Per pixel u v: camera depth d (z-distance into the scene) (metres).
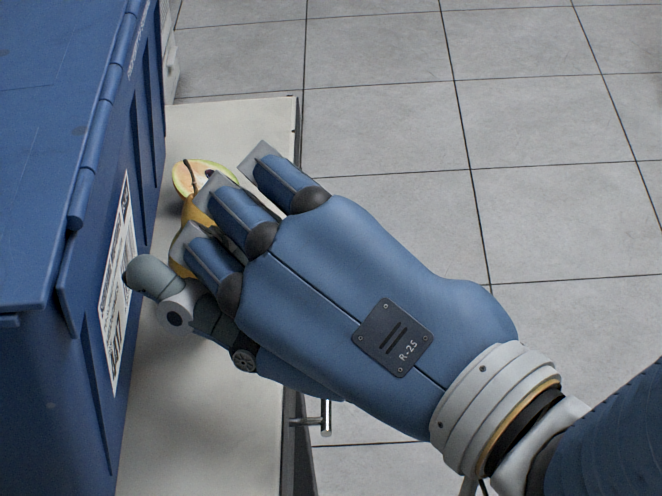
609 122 2.612
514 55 2.894
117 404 0.743
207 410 0.785
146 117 0.898
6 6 0.778
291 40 3.045
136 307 0.842
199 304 0.689
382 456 1.864
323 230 0.636
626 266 2.197
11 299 0.514
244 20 3.167
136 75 0.783
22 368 0.582
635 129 2.581
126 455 0.756
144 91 0.884
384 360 0.631
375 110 2.724
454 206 2.395
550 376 0.612
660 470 0.395
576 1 3.125
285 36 3.067
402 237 2.325
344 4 3.198
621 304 2.110
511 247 2.272
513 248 2.269
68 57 0.702
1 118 0.649
